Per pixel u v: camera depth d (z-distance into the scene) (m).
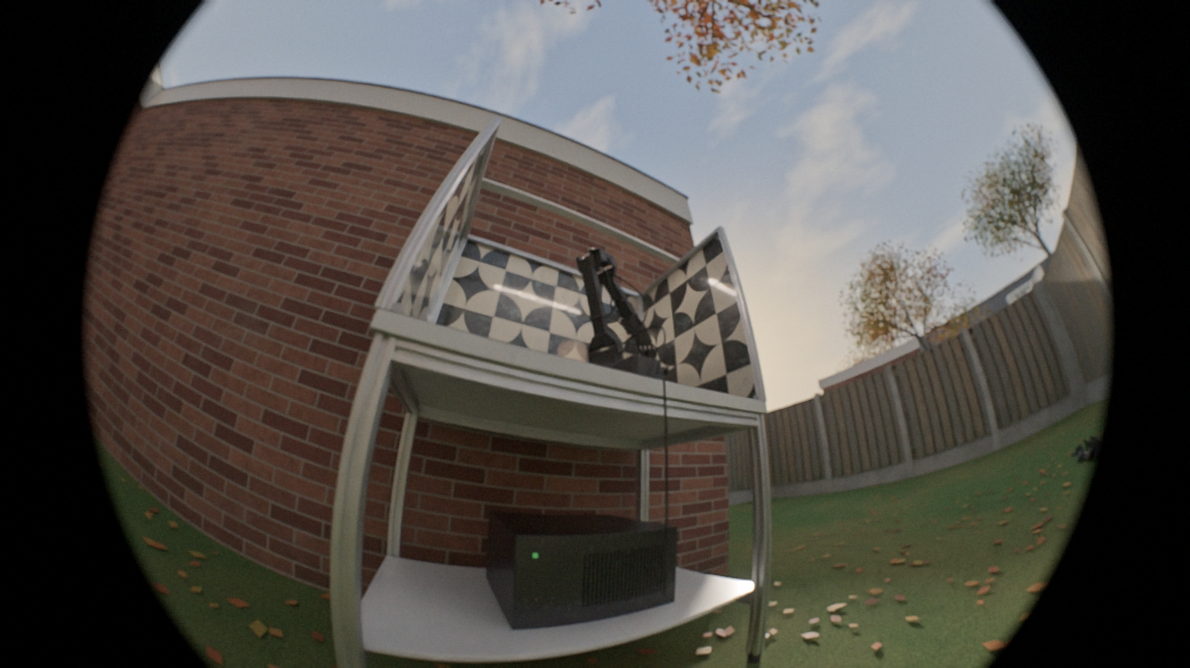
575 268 1.501
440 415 0.833
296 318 0.758
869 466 3.101
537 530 0.516
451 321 1.015
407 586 0.420
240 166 0.702
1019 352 1.209
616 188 2.034
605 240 1.707
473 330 1.046
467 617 0.366
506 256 1.254
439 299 1.004
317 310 0.816
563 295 1.317
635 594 0.485
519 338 1.127
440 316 1.001
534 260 1.311
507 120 1.811
